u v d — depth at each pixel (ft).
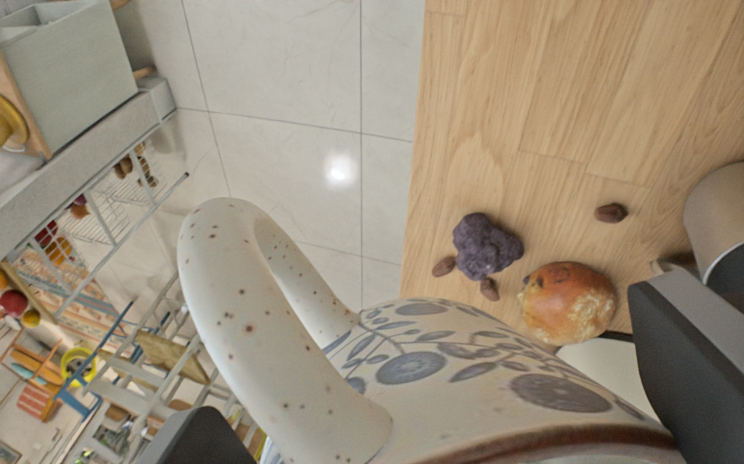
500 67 1.028
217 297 0.170
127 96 4.368
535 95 1.049
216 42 4.258
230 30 4.113
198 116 5.069
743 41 0.779
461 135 1.201
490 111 1.121
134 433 7.243
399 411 0.191
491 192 1.306
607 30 0.879
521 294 1.451
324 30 3.846
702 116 0.929
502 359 0.231
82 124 3.890
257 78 4.441
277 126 4.828
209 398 13.362
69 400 8.436
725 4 0.745
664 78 0.904
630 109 0.986
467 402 0.182
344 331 0.353
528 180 1.233
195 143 5.415
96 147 4.078
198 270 0.178
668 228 1.180
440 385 0.205
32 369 14.359
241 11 3.929
